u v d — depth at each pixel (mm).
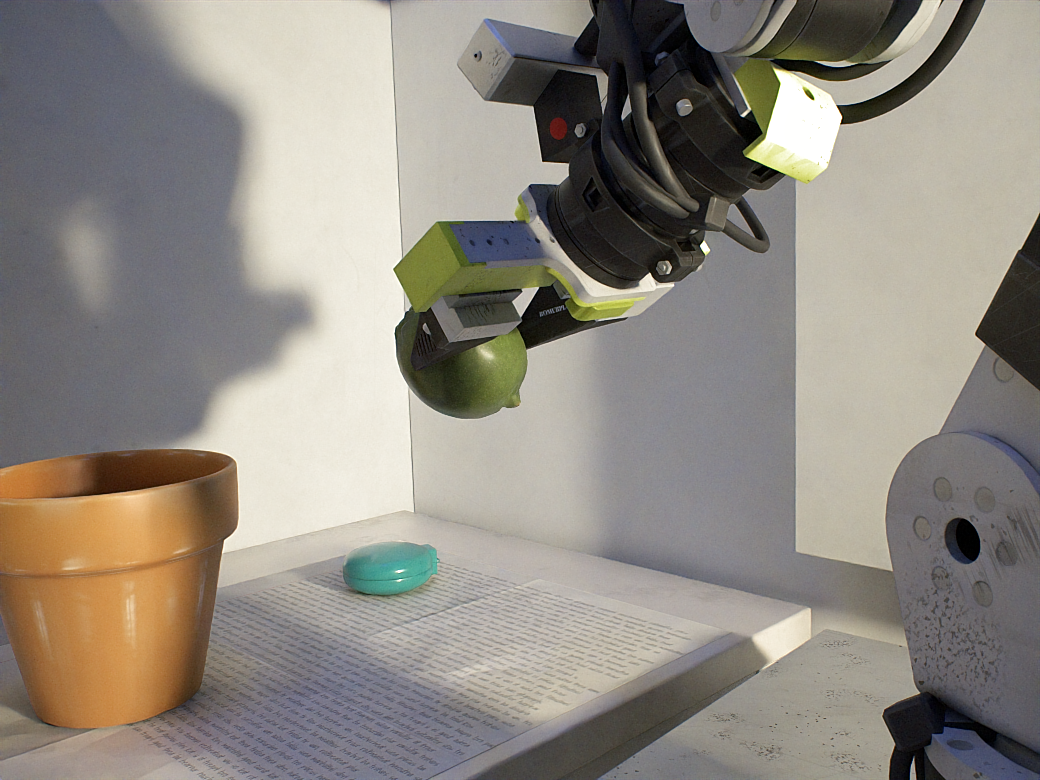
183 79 812
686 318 743
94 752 503
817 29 332
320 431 925
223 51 835
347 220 931
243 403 868
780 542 706
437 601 716
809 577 693
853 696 479
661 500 779
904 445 573
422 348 475
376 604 714
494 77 420
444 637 645
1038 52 501
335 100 913
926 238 551
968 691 261
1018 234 517
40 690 525
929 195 547
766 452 706
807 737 439
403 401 990
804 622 674
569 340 830
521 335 533
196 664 558
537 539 883
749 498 721
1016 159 513
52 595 501
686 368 748
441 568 795
